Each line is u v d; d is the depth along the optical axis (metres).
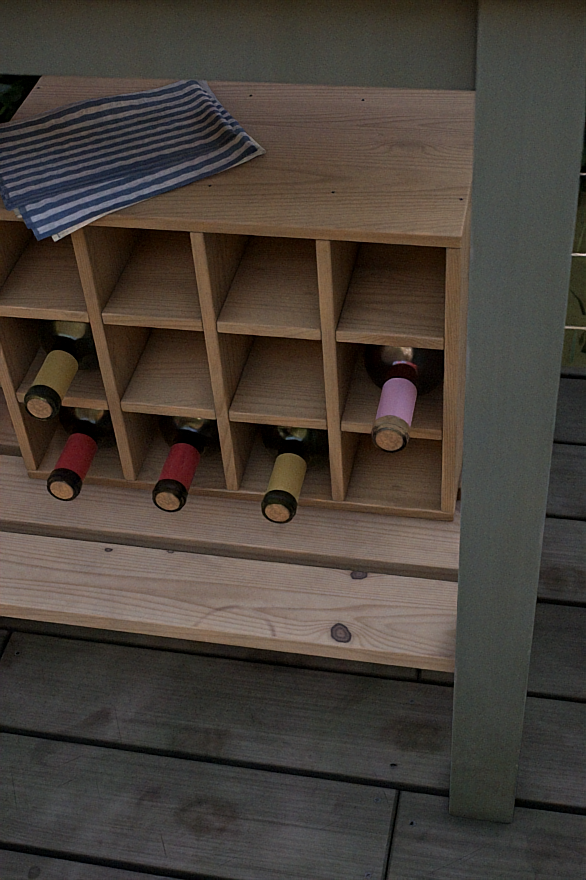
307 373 1.166
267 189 1.021
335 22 0.686
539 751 1.243
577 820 1.186
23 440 1.215
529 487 0.878
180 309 1.081
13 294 1.113
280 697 1.310
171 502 1.148
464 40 0.679
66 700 1.324
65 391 1.116
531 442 0.849
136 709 1.310
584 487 1.498
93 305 1.078
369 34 0.687
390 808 1.208
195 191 1.026
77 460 1.178
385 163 1.038
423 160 1.037
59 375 1.112
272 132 1.086
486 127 0.695
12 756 1.278
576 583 1.393
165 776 1.250
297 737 1.273
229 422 1.145
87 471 1.190
